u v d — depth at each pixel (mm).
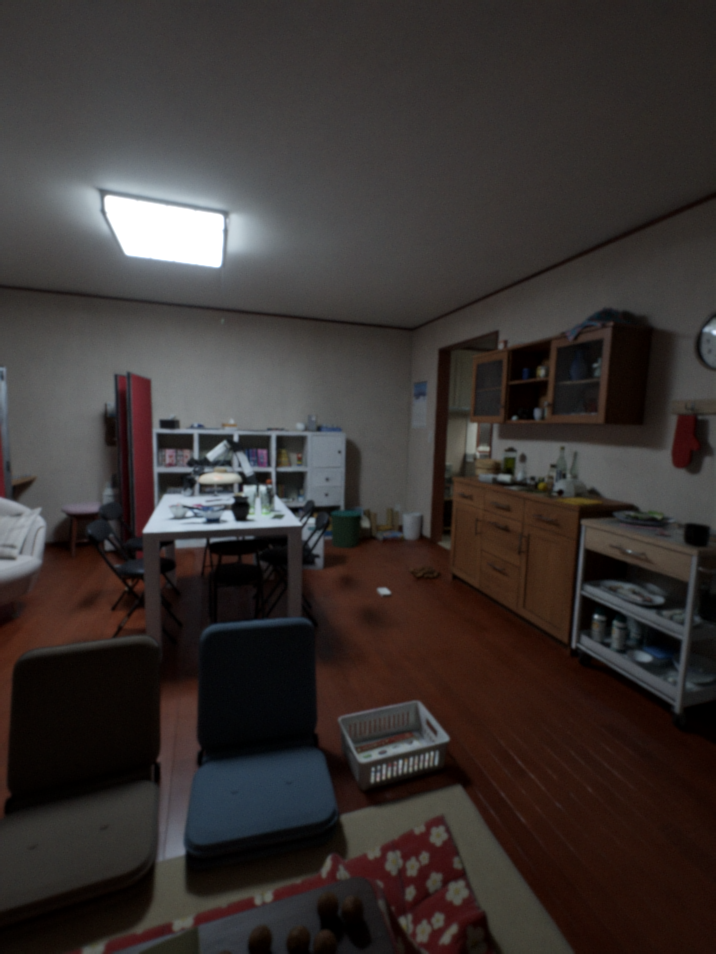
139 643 1638
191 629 2755
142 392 3953
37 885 1128
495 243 2823
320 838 1340
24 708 1476
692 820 1494
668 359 2388
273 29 1331
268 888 1229
